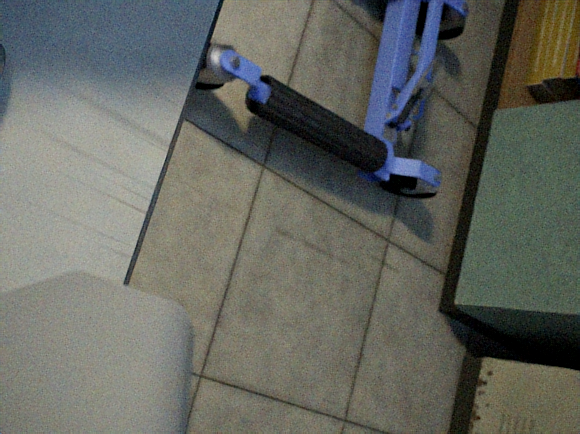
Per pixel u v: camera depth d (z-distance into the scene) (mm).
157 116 338
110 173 321
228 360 1326
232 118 1339
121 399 64
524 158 1700
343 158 1412
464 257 1707
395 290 1668
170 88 343
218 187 1314
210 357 1297
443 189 1806
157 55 338
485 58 1949
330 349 1515
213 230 1305
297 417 1446
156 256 1221
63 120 306
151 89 336
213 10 362
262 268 1386
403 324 1688
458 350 1844
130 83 328
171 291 1241
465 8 1607
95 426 59
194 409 1272
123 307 86
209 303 1297
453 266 1803
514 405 1668
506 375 1709
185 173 1264
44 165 300
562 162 1629
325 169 1510
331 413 1515
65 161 306
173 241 1245
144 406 64
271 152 1405
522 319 1634
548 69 1848
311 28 1486
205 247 1292
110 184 321
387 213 1651
